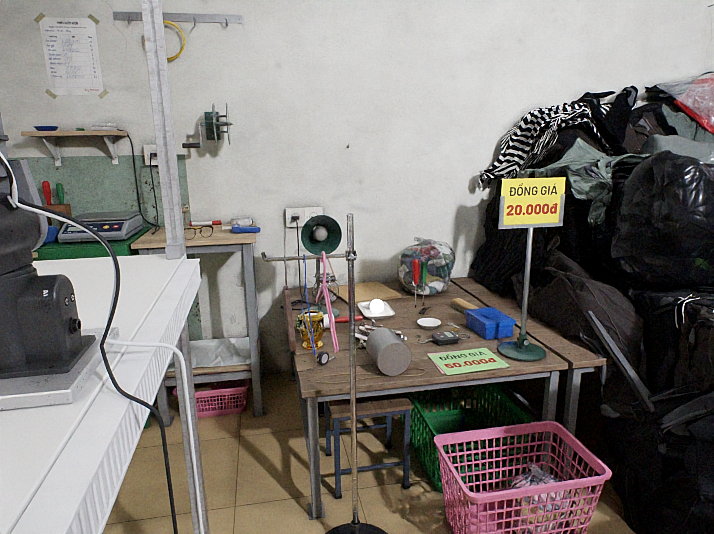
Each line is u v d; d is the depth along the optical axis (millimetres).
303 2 2109
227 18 2065
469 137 2390
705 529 1295
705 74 2371
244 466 1755
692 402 1316
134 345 474
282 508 1547
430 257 2189
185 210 2077
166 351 572
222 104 2144
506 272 2206
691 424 1287
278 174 2260
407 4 2191
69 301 449
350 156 2303
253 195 2261
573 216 1822
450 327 1833
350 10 2152
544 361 1533
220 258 2301
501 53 2323
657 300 1492
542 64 2373
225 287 2338
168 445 1887
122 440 381
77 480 306
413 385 1432
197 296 2323
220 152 2190
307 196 2310
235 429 1989
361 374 1467
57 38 1968
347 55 2194
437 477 1601
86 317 601
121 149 2110
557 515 1334
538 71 2377
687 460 1279
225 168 2210
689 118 2331
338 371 1489
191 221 2237
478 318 1740
